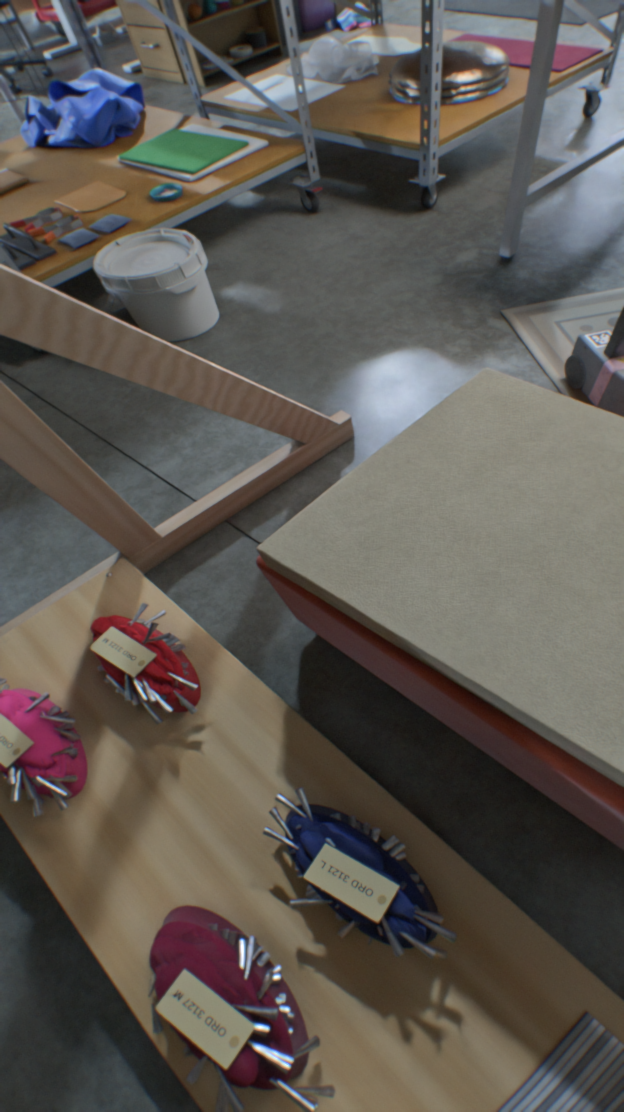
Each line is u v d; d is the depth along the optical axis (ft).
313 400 4.904
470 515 2.359
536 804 2.970
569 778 1.992
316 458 4.468
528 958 2.354
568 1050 2.178
